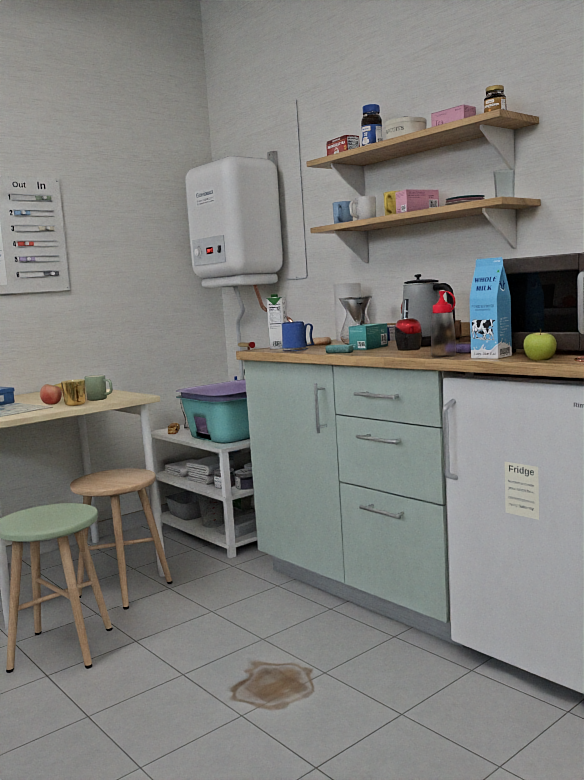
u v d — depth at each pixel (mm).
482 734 1752
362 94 2854
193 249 3349
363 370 2243
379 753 1706
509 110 2370
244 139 3474
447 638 2221
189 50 3574
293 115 3182
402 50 2672
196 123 3629
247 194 3137
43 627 2497
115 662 2222
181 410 3688
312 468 2503
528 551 1869
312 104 3080
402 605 2254
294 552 2652
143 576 2911
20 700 2035
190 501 3608
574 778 1574
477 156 2489
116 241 3394
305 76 3089
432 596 2150
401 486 2186
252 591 2697
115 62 3328
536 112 2298
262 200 3191
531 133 2322
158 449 3616
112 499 2615
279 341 2687
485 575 1989
